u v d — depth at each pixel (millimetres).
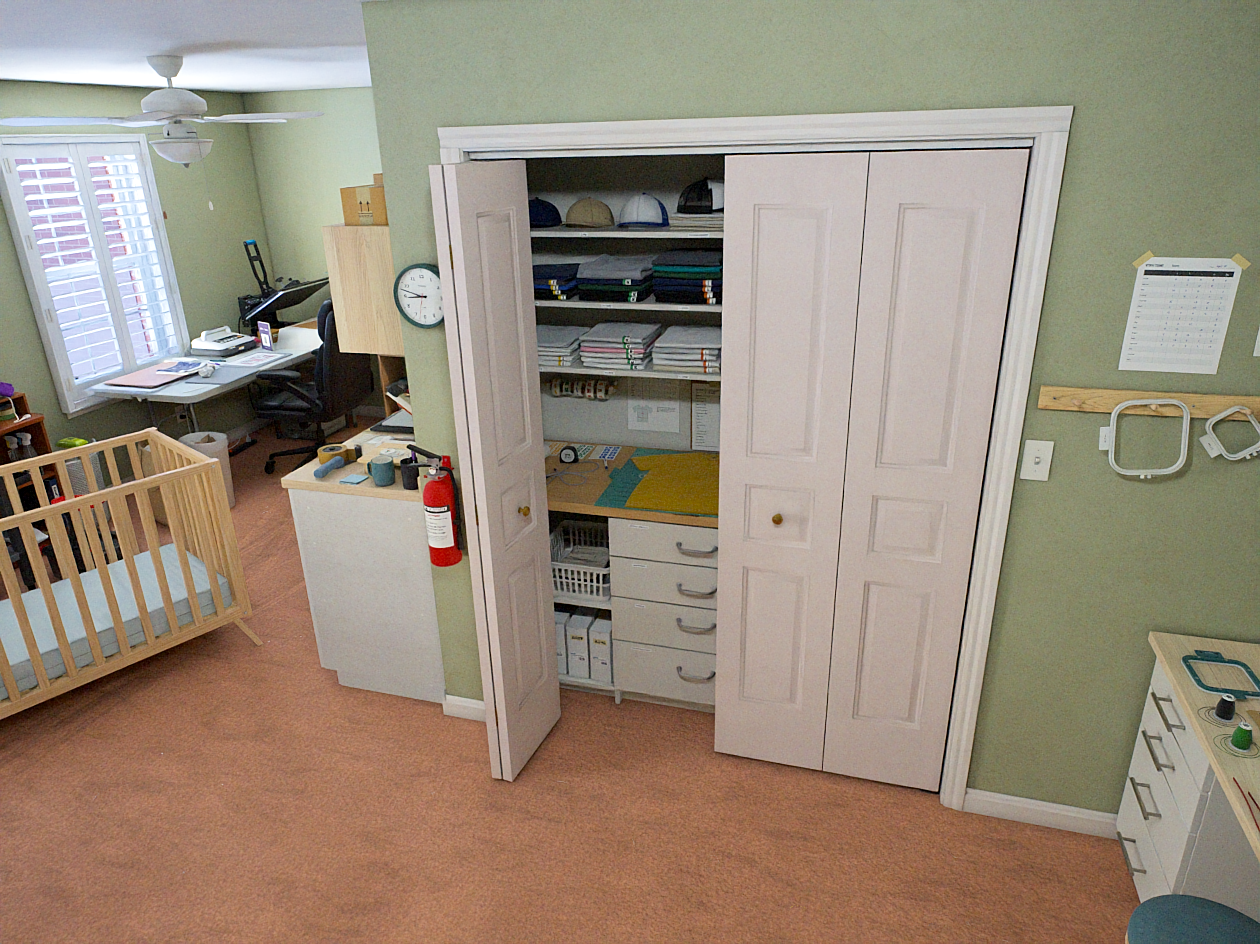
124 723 3236
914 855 2546
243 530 4836
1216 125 1886
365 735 3132
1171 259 2003
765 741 2890
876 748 2769
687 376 2904
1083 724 2493
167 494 3305
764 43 2094
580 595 3156
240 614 3648
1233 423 2090
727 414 2505
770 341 2391
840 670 2704
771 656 2764
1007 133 2010
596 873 2516
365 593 3208
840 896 2417
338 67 4328
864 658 2672
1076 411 2188
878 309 2271
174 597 3484
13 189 4519
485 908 2412
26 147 4583
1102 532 2278
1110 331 2098
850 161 2161
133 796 2869
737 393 2473
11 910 2450
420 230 2551
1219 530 2189
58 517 3036
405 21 2338
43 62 3675
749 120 2154
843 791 2800
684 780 2868
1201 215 1955
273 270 6586
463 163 2219
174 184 5611
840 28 2034
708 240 3097
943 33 1976
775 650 2752
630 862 2551
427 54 2353
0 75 4222
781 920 2349
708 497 2948
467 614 3039
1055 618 2402
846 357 2342
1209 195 1937
